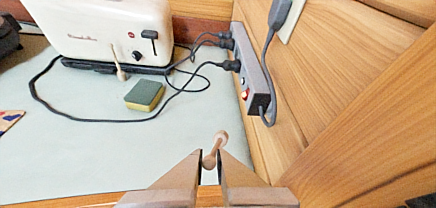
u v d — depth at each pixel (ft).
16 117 1.291
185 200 0.248
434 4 0.365
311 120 0.653
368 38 0.467
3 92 1.441
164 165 1.168
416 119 0.316
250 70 1.095
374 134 0.375
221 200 1.154
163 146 1.265
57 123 1.303
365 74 0.467
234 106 1.661
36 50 1.843
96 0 1.373
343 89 0.525
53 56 1.818
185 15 2.220
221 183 0.432
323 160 0.504
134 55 1.563
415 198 0.296
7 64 1.653
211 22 2.240
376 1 0.463
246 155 1.300
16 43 1.680
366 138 0.390
